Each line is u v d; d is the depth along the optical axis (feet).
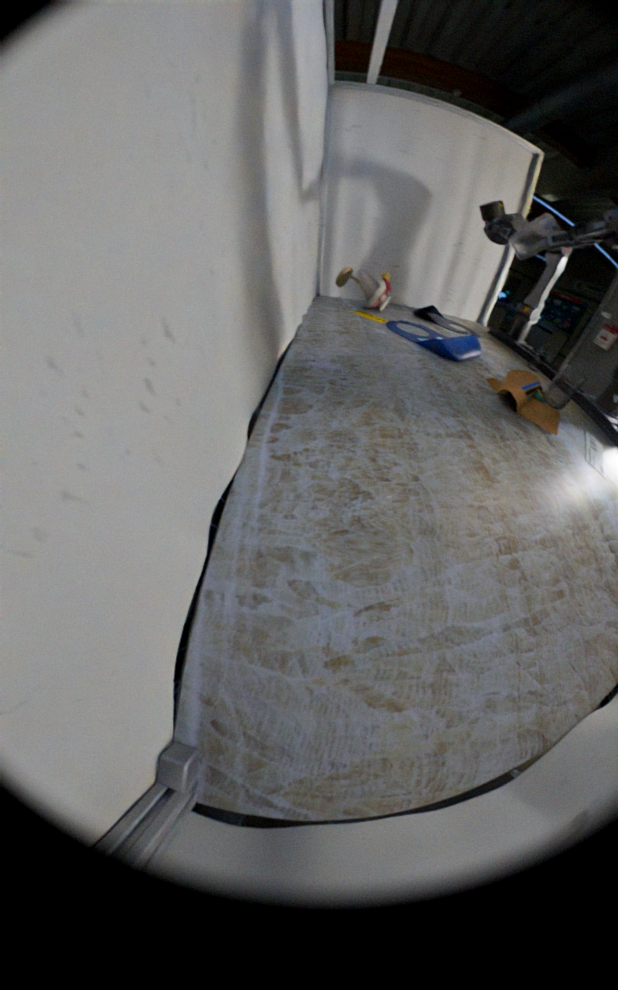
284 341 1.205
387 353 1.310
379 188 1.700
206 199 0.260
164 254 0.204
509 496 0.548
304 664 0.240
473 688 0.170
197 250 0.288
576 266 11.305
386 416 0.824
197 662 0.204
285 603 0.334
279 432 0.715
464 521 0.492
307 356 1.178
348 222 2.052
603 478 0.569
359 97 0.845
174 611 0.242
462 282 2.471
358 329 1.643
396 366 1.176
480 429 0.805
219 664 0.212
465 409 0.911
